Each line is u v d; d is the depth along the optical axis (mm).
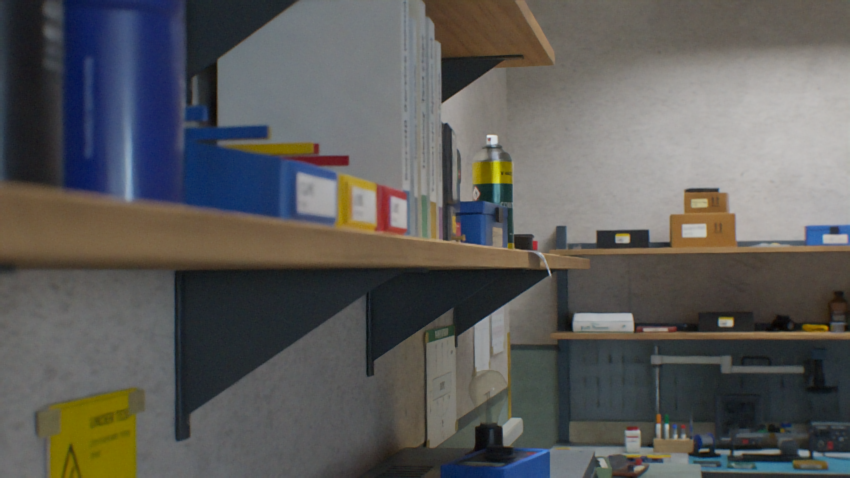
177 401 1149
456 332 2559
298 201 774
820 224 5081
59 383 941
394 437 2027
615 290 5231
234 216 536
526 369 5292
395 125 1153
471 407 2768
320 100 1168
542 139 5310
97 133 654
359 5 1163
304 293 1140
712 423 5081
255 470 1368
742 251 4861
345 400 1737
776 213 5116
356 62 1162
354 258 731
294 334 1141
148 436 1096
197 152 774
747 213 5138
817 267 5078
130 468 1048
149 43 666
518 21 1596
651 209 5213
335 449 1683
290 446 1491
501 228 1846
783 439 4926
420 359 2238
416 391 2200
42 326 917
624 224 5233
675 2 5221
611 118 5257
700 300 5163
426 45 1279
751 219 5134
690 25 5206
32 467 900
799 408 5053
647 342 5177
